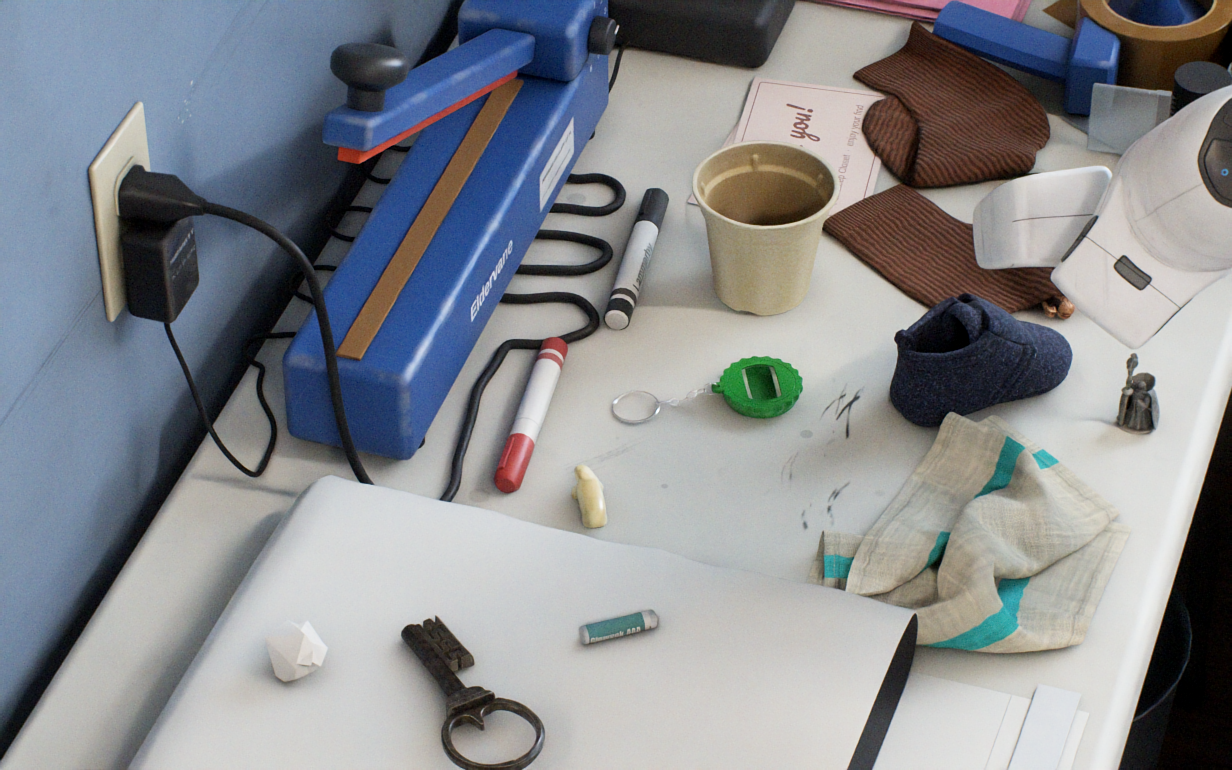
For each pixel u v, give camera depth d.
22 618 2.113
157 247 2.113
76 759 2.040
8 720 2.123
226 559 2.166
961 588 2.092
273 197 2.382
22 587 2.103
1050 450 2.239
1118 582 2.147
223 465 2.232
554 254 2.393
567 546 2.095
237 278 2.346
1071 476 2.217
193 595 2.143
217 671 2.011
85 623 2.209
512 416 2.266
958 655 2.100
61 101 2.020
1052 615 2.108
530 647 2.024
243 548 2.174
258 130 2.330
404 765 1.956
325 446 2.245
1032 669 2.091
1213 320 2.336
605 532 2.183
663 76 2.550
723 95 2.531
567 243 2.402
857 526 2.186
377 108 2.123
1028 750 2.038
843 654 2.020
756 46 2.537
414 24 2.596
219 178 2.279
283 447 2.245
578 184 2.453
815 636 2.033
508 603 2.052
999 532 2.151
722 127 2.502
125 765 2.036
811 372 2.298
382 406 2.195
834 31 2.591
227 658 2.019
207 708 1.990
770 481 2.218
